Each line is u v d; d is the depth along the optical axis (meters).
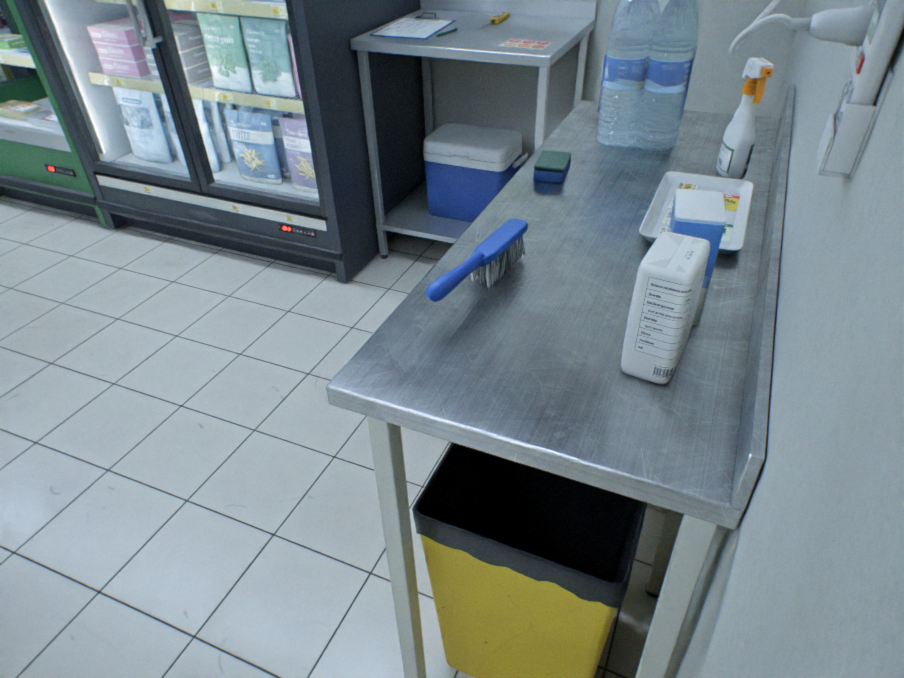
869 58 0.504
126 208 2.996
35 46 2.660
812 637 0.347
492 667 1.336
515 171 2.727
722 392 0.810
